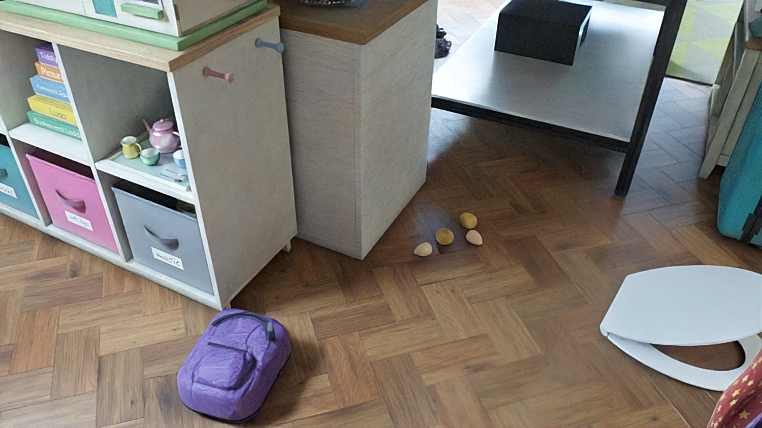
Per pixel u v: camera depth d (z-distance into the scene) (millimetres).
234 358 1398
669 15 1786
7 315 1677
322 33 1491
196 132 1342
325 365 1566
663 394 1506
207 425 1417
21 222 2013
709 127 2430
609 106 2249
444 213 2093
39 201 1837
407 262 1890
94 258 1876
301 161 1776
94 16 1320
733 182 1889
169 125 1556
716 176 2312
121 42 1271
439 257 1910
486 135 2526
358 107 1569
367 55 1511
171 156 1573
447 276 1842
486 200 2158
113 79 1525
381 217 1936
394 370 1557
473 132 2544
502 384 1527
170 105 1739
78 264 1853
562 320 1704
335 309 1725
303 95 1633
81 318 1676
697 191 2228
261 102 1533
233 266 1637
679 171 2335
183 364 1426
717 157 2231
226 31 1326
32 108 1668
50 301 1725
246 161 1550
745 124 1981
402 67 1735
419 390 1509
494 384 1527
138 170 1499
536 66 2526
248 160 1557
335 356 1590
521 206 2133
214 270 1561
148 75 1629
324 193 1805
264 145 1603
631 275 1807
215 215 1497
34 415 1423
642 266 1891
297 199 1876
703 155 2435
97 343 1606
